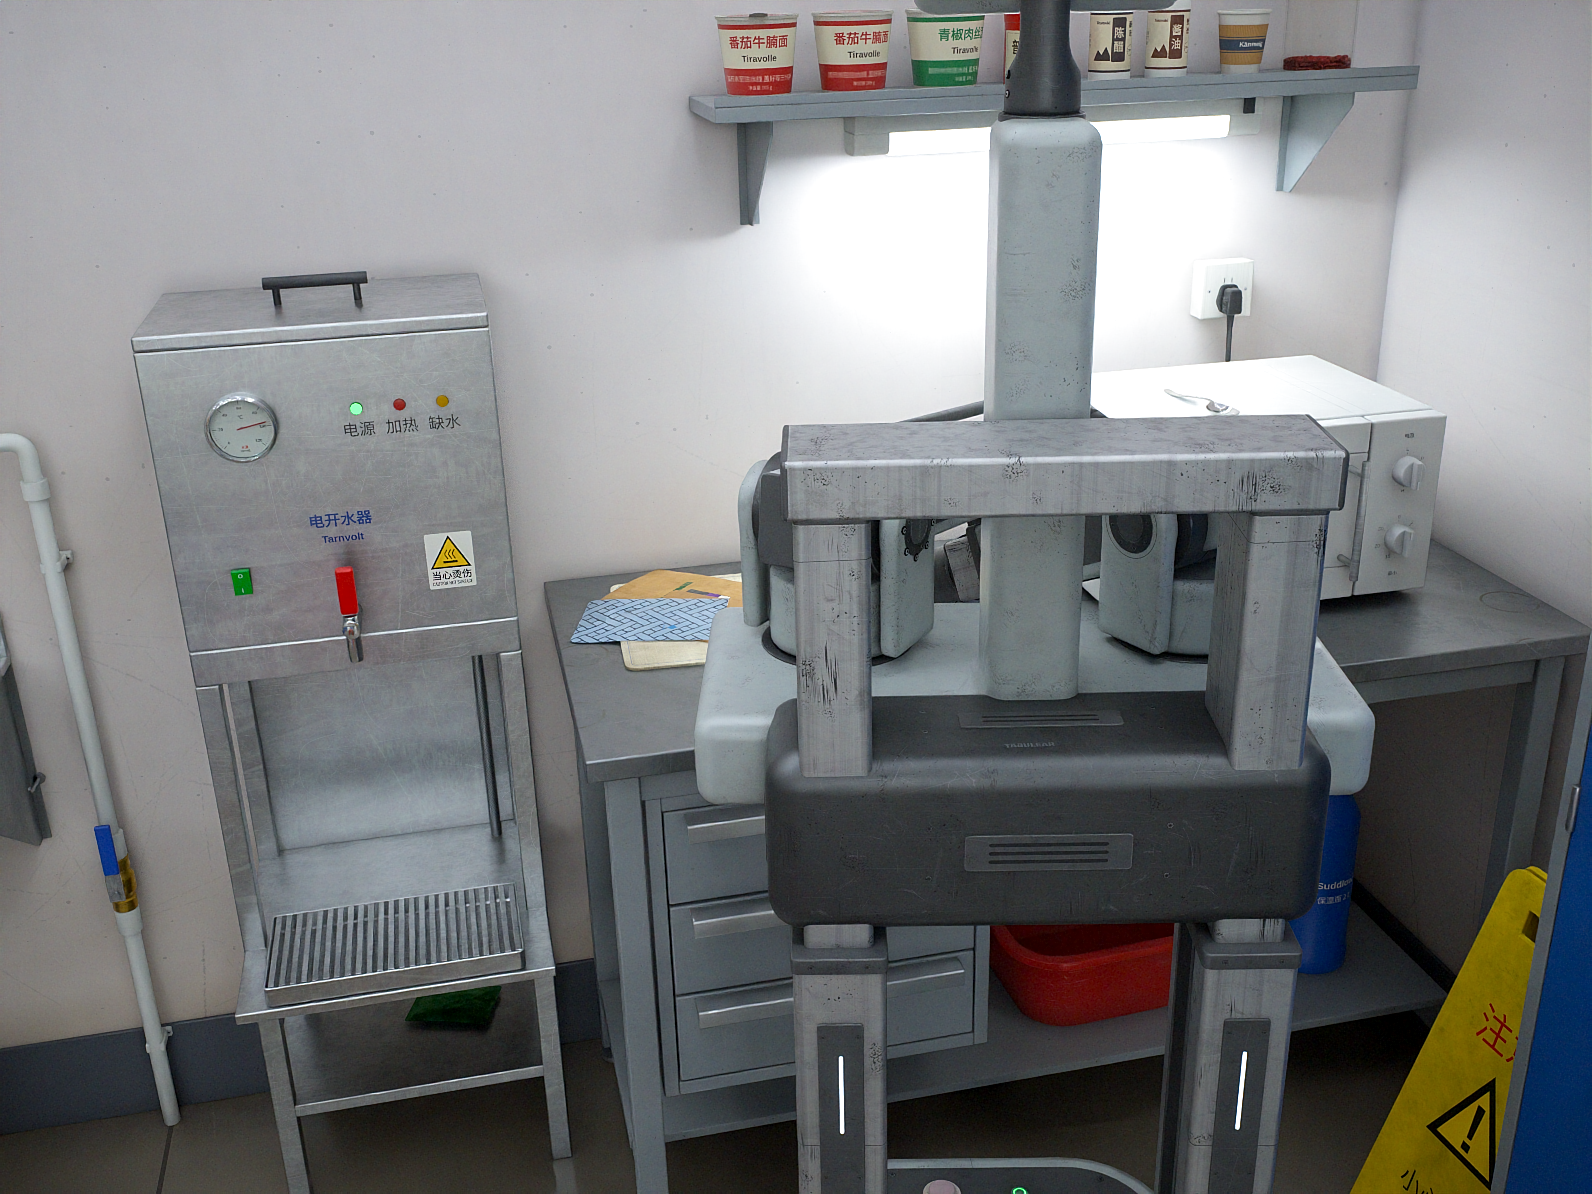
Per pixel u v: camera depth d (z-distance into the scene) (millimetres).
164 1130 2546
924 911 1341
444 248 2204
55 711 2320
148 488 2233
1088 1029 2461
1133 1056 2412
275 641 2057
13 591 2244
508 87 2146
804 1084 1399
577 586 2380
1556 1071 1622
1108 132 2215
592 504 2388
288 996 2087
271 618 2045
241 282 2161
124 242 2110
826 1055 1384
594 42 2150
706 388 2362
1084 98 2124
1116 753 1301
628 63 2169
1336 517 2175
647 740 1908
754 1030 2099
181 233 2121
